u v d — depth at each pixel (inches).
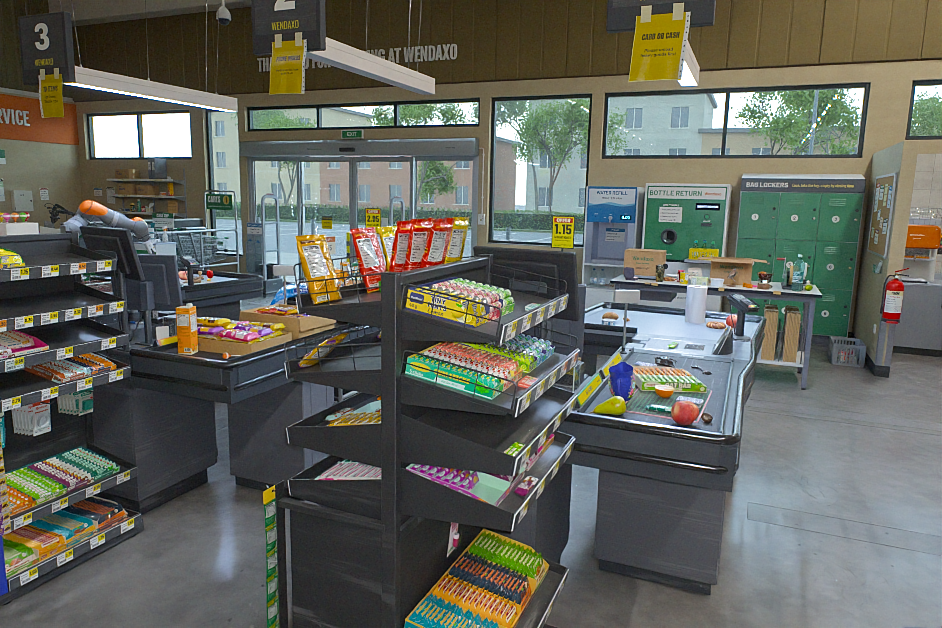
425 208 396.22
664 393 100.71
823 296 302.69
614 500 112.84
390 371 67.94
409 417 69.54
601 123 347.02
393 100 391.34
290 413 137.37
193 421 142.11
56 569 110.10
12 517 104.01
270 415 139.53
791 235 304.17
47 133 474.13
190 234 412.75
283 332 133.83
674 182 337.31
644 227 316.37
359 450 72.56
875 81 297.94
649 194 313.24
